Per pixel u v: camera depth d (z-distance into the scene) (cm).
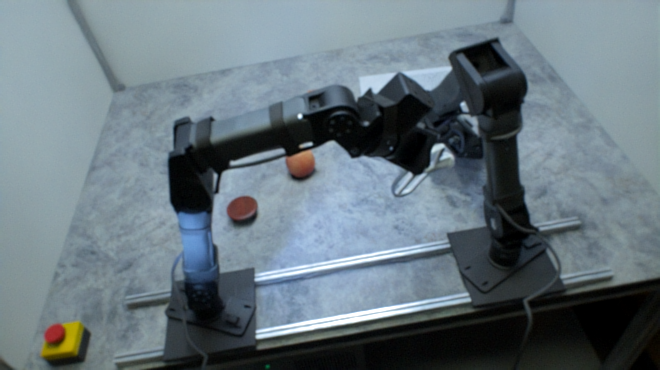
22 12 123.0
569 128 130.0
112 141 152.3
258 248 115.1
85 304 110.1
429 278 103.5
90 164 145.6
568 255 103.0
